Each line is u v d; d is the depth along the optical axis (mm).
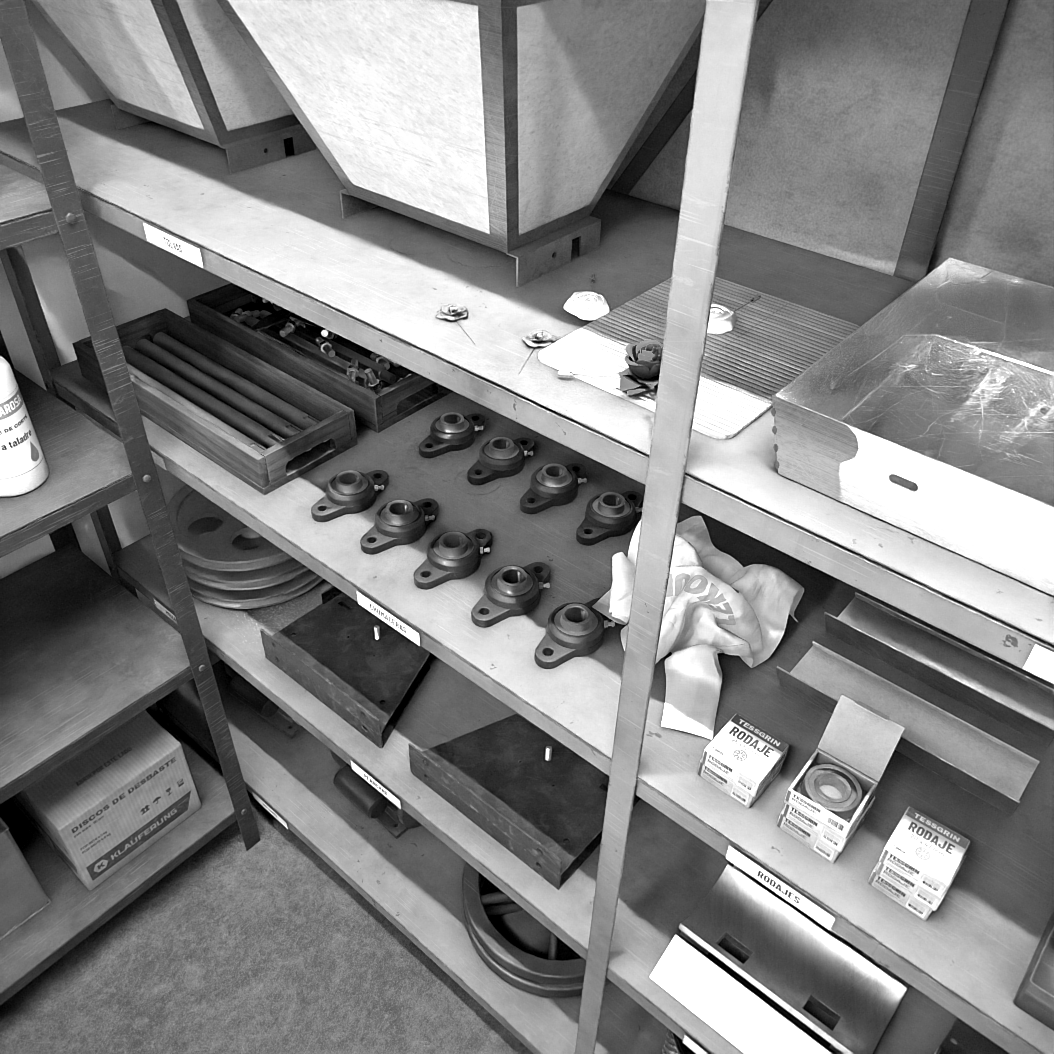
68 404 1600
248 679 1593
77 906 1692
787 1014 1160
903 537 653
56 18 1192
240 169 1195
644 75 898
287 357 1491
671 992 1176
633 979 1190
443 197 934
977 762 968
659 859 1321
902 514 649
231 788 1809
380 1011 1696
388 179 975
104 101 1424
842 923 844
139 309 1739
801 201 1032
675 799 930
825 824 853
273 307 1691
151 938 1792
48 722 1487
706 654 1021
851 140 965
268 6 868
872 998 1150
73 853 1639
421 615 1122
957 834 830
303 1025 1675
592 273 979
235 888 1874
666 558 764
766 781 915
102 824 1662
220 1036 1658
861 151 964
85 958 1760
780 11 951
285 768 1930
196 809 1844
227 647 1619
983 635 606
